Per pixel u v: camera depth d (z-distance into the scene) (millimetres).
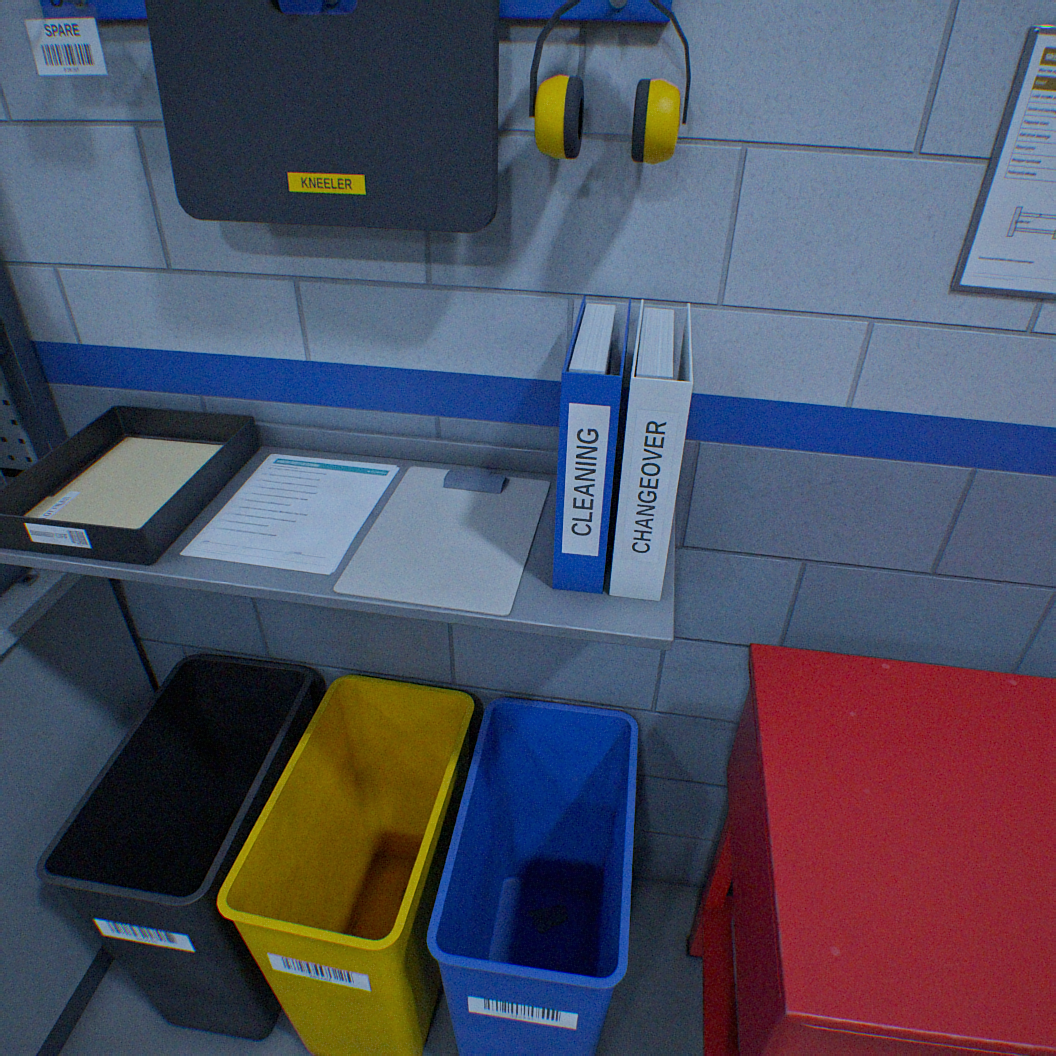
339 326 1105
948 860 876
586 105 887
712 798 1587
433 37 804
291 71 843
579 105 814
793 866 869
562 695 1479
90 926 1238
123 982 1572
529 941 1671
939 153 853
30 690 1291
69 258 1111
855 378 1023
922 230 903
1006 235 886
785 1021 786
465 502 1100
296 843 1364
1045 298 922
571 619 897
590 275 1003
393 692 1505
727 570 1242
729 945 1472
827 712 1067
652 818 1660
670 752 1524
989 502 1094
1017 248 892
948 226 895
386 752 1615
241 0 813
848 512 1143
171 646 1594
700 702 1428
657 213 944
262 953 1182
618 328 1039
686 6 813
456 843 1210
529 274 1016
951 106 824
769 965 869
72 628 1383
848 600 1237
